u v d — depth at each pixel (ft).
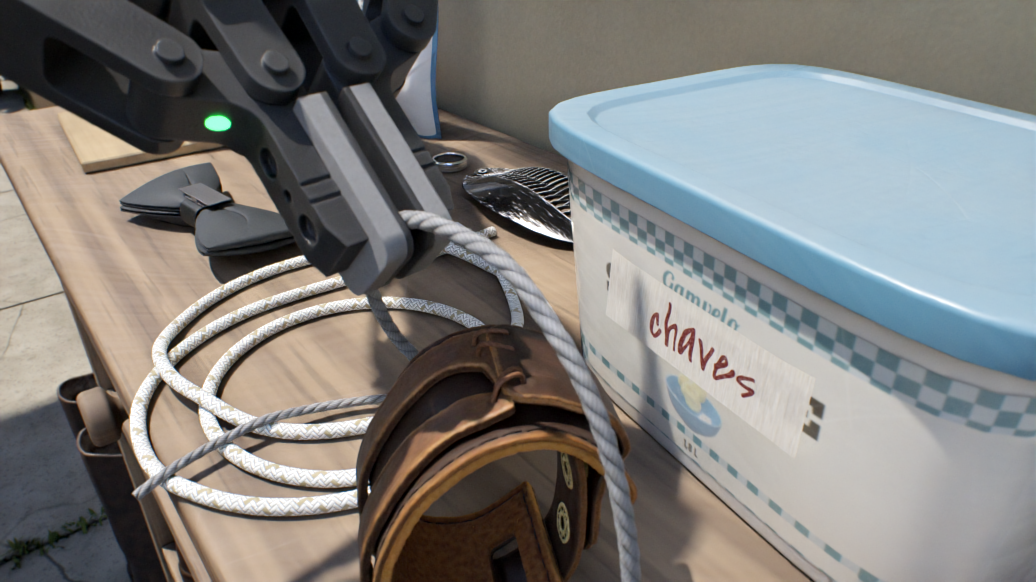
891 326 0.518
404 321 1.130
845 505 0.634
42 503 4.472
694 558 0.736
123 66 0.445
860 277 0.528
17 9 0.431
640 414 0.890
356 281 0.522
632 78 1.562
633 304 0.814
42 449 4.890
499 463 0.858
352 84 0.532
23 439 4.982
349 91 0.515
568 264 1.278
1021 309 0.472
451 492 0.820
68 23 0.433
